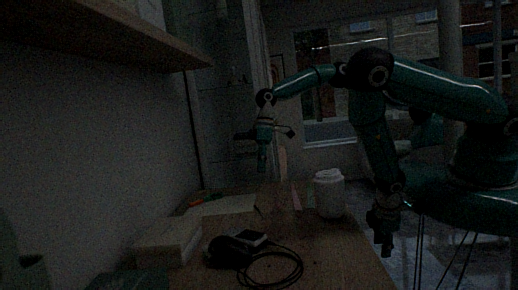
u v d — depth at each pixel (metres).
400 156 3.139
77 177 0.606
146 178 0.898
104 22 0.461
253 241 0.676
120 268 0.712
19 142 0.482
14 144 0.473
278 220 0.848
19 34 0.459
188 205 1.074
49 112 0.552
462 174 0.696
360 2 3.642
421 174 0.844
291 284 0.546
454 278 1.754
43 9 0.379
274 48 3.837
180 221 0.778
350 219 0.787
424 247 2.125
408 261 1.987
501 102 0.586
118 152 0.766
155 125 1.005
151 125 0.975
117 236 0.717
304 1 3.710
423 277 1.803
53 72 0.574
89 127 0.662
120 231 0.732
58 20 0.424
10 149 0.465
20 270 0.297
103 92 0.730
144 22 0.562
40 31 0.459
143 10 0.670
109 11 0.445
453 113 0.595
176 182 1.129
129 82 0.864
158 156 1.000
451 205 0.690
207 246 0.699
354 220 0.777
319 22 3.798
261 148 0.931
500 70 3.707
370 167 0.679
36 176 0.507
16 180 0.469
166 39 0.667
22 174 0.481
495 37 3.678
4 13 0.374
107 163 0.713
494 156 0.632
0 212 0.284
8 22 0.405
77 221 0.591
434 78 0.559
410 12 3.716
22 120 0.493
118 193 0.743
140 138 0.891
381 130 0.607
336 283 0.531
